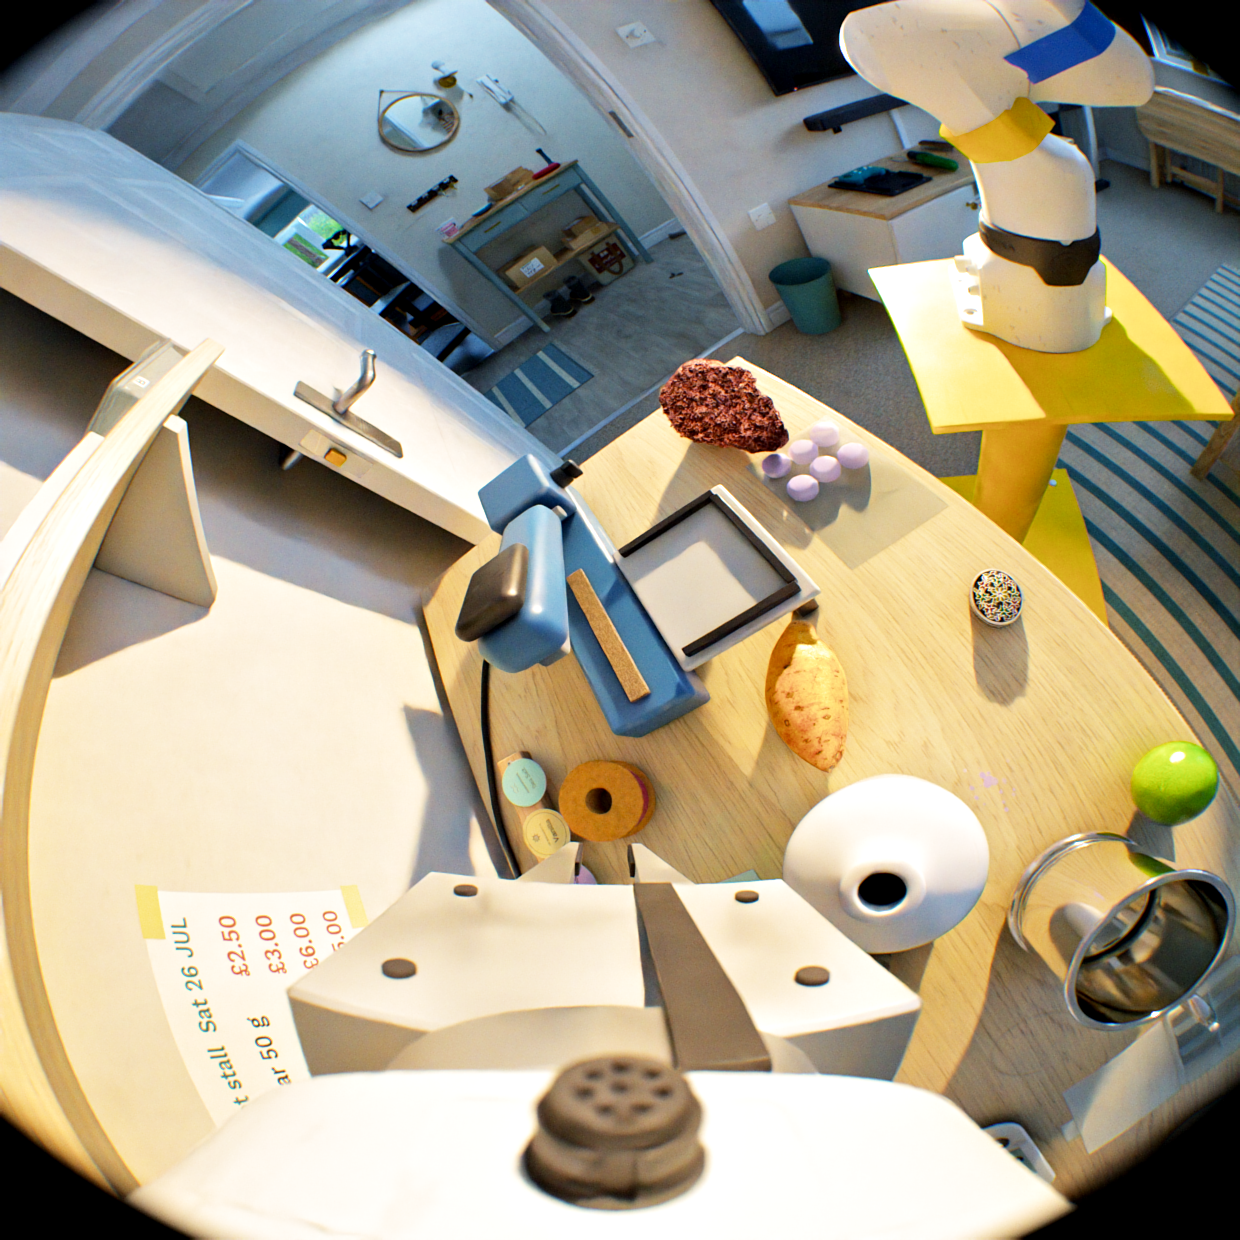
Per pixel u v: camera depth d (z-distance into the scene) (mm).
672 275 2051
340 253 3959
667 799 334
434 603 571
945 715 260
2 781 53
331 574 509
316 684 385
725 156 942
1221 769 429
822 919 81
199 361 239
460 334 2608
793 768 298
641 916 90
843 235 1049
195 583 309
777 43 546
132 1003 91
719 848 298
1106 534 758
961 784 237
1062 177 146
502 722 443
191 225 434
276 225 3257
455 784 432
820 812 181
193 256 382
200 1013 115
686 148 901
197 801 223
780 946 70
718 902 97
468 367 2728
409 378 823
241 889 202
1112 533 749
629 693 334
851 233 1013
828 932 74
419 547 729
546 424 1977
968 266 322
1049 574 251
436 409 826
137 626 263
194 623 313
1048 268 236
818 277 1306
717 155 936
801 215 1101
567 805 348
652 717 326
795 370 1412
